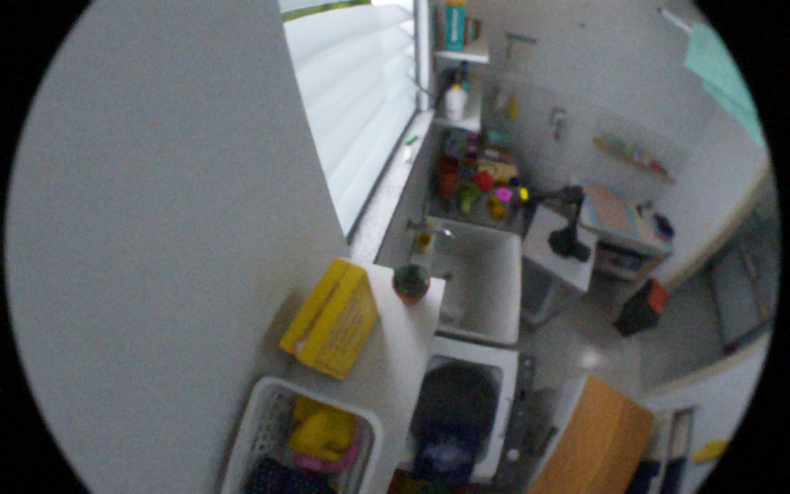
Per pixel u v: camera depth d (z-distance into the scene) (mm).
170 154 125
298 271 335
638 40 718
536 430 1011
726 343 1036
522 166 1967
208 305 187
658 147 1200
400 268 356
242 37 141
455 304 1406
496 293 1224
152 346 126
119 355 95
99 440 54
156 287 132
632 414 707
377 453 192
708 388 540
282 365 325
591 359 1576
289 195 281
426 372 905
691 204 1077
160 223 130
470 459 637
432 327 365
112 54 50
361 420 288
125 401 92
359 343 332
